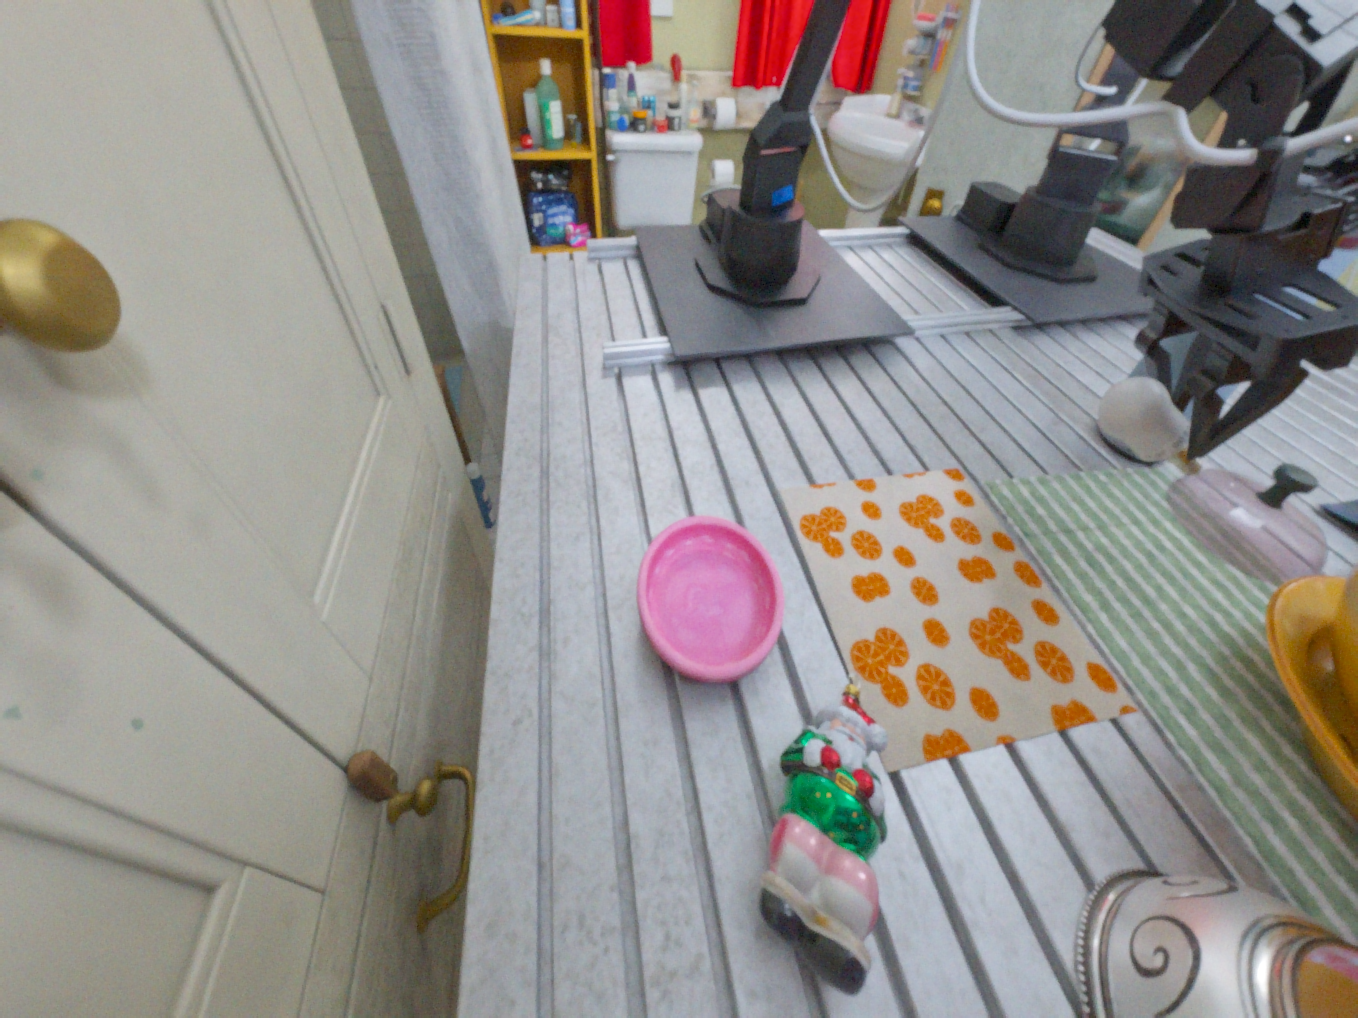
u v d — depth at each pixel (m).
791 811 0.246
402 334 0.478
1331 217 0.271
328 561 0.320
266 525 0.269
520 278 0.707
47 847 0.151
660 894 0.248
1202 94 0.269
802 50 0.508
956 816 0.280
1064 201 0.753
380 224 0.473
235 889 0.214
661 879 0.252
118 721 0.170
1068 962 0.240
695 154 2.152
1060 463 0.501
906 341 0.653
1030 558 0.413
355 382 0.396
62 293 0.139
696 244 0.765
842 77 2.293
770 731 0.305
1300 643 0.322
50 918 0.149
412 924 0.372
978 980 0.242
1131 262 0.914
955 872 0.262
